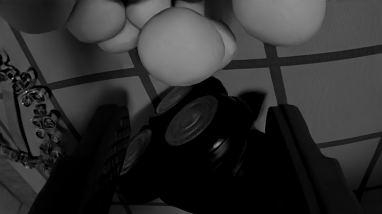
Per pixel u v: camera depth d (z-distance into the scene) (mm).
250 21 55
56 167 81
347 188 74
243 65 141
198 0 69
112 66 148
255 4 52
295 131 98
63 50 144
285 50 133
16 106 176
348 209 67
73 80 157
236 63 140
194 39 58
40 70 154
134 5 65
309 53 132
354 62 132
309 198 72
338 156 176
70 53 145
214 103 103
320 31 124
